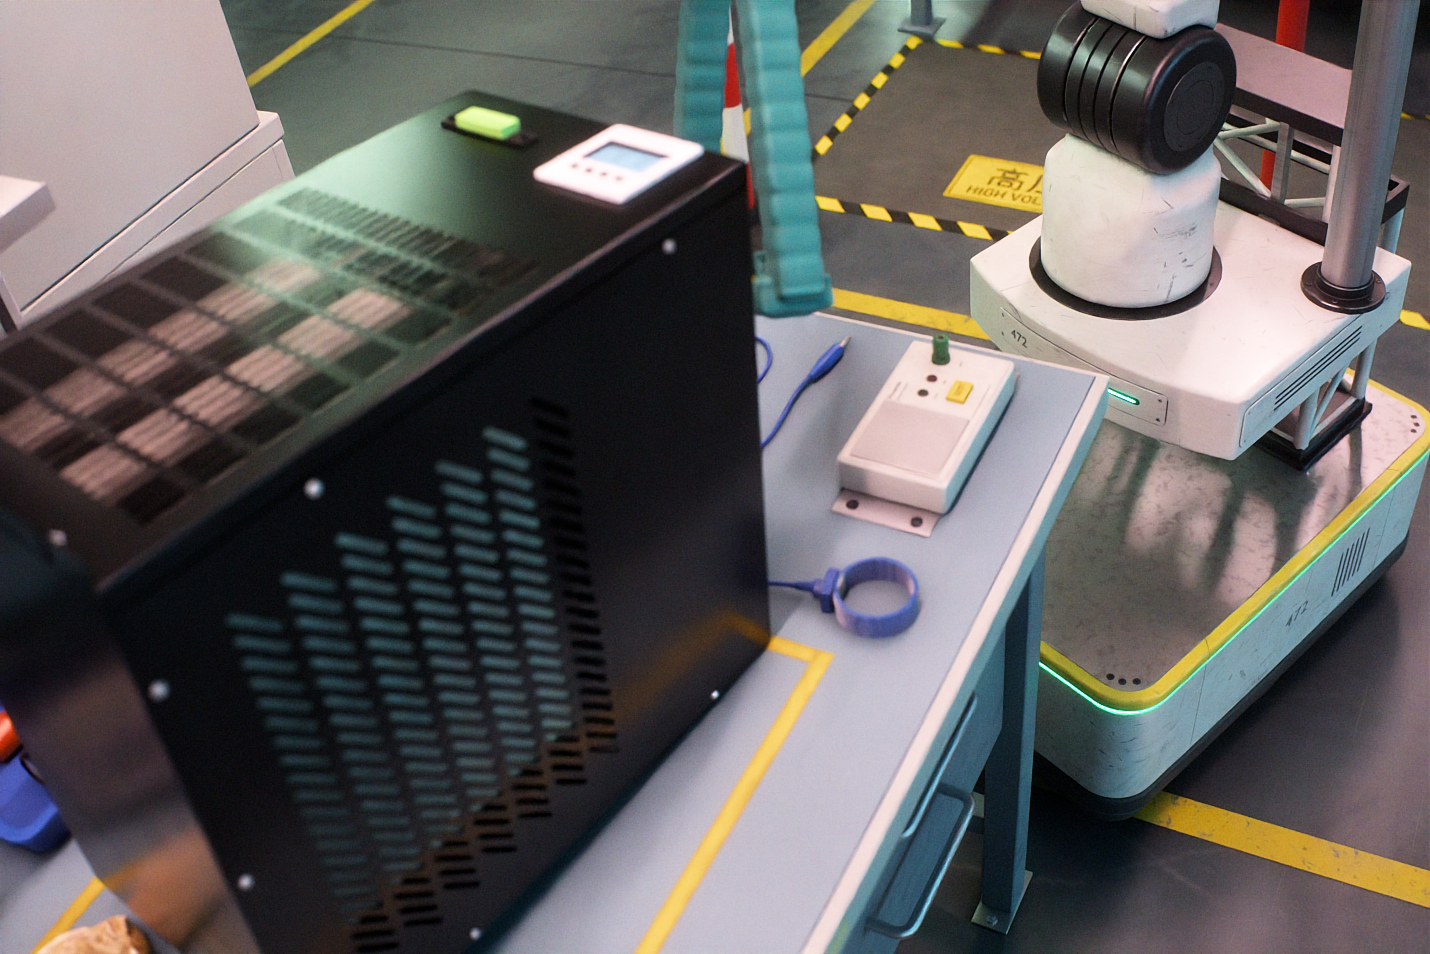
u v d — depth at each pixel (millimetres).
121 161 1218
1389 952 1514
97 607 500
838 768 872
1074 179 1434
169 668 535
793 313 945
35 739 699
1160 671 1505
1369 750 1716
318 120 3330
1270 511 1655
